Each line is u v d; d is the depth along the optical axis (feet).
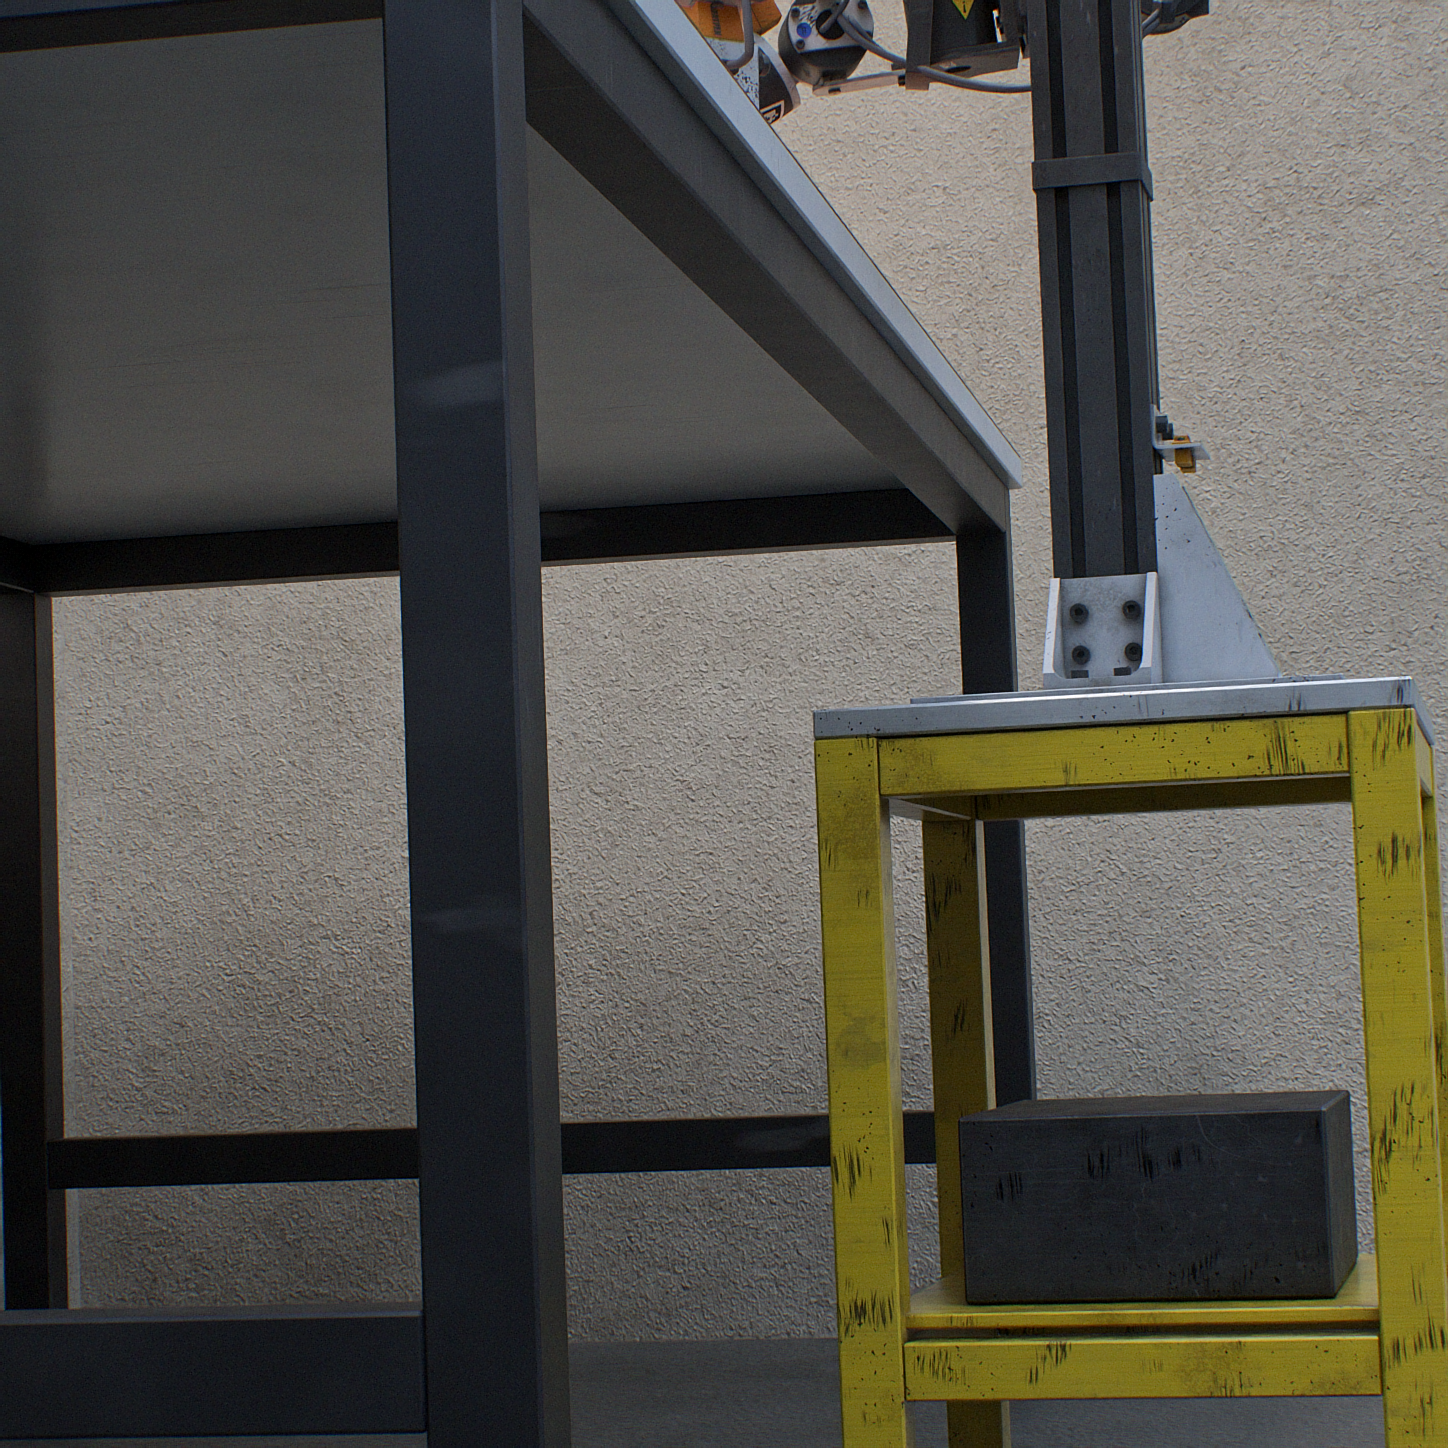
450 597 4.004
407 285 4.040
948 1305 6.252
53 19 4.160
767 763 10.794
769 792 10.787
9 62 4.846
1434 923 6.967
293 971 11.070
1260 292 10.575
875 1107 6.099
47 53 4.808
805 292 6.188
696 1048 10.779
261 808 11.131
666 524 9.508
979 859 7.218
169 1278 11.086
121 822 11.228
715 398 7.843
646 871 10.851
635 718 10.893
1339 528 10.476
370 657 11.090
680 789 10.847
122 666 11.264
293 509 9.345
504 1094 3.950
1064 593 6.571
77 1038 11.208
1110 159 6.622
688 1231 10.744
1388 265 10.500
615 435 8.311
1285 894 10.434
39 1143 9.716
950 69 7.383
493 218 4.027
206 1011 11.122
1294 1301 6.076
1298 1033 10.397
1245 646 6.508
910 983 10.653
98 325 6.731
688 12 6.370
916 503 9.383
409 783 3.997
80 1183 9.686
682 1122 9.382
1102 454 6.593
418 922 3.983
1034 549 10.666
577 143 4.868
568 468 8.806
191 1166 9.629
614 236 6.116
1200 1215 6.150
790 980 10.732
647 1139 9.397
